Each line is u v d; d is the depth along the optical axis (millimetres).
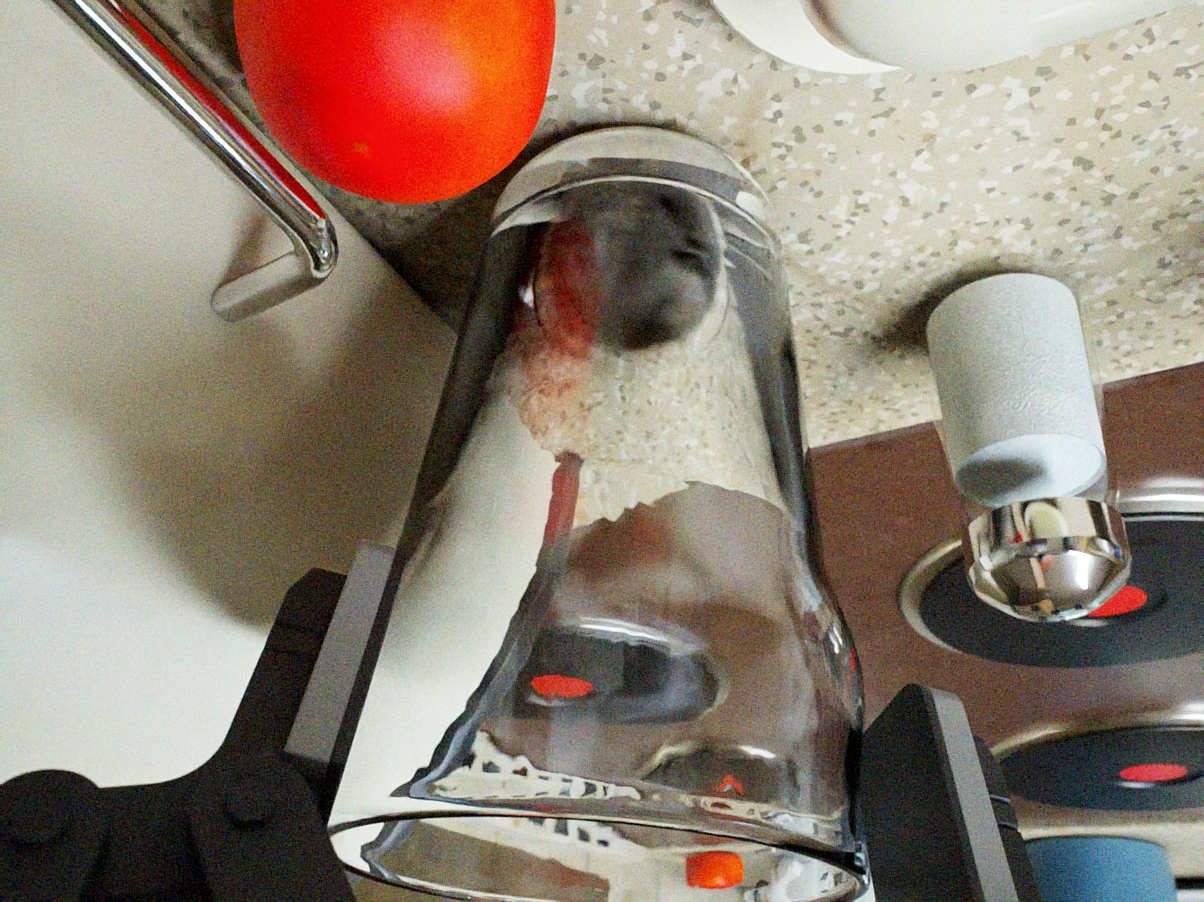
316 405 222
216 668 215
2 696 186
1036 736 555
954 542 372
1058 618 213
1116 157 213
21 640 185
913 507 357
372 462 237
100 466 185
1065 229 232
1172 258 237
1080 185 220
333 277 228
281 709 115
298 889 96
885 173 221
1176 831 705
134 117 186
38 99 169
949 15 125
